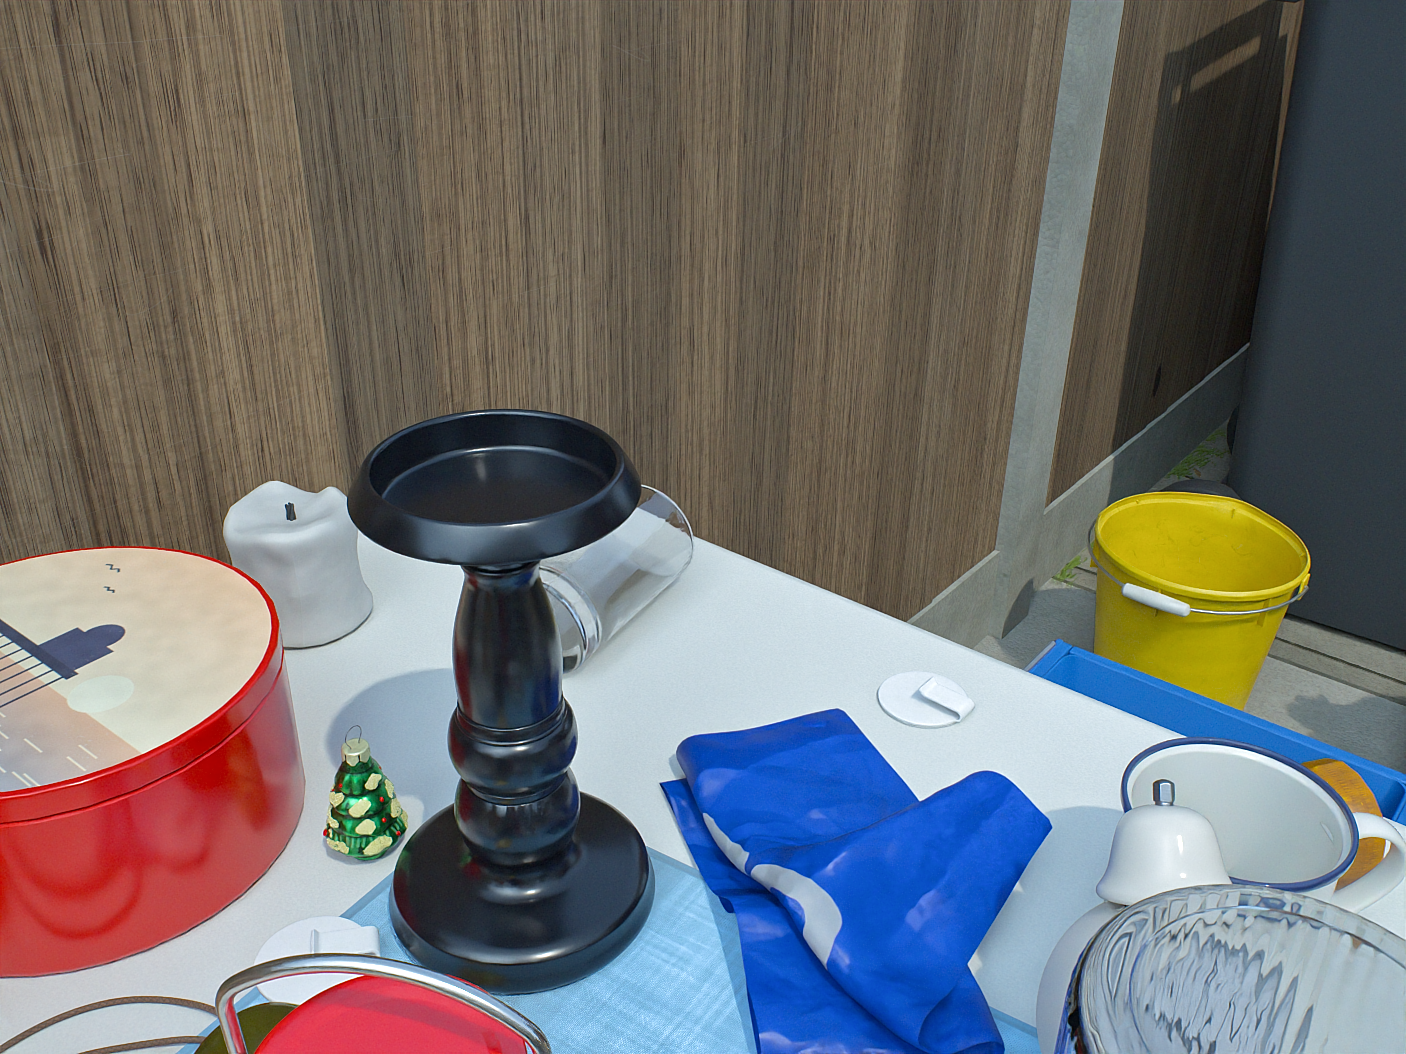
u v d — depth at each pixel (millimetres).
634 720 706
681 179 1179
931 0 1405
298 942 561
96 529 839
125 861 538
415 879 567
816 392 1474
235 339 874
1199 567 1991
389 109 912
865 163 1407
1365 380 1920
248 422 903
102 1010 539
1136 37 1851
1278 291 1939
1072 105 1707
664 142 1143
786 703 720
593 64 1046
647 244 1169
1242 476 2096
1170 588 1745
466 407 1060
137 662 581
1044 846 627
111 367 812
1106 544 1936
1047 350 1873
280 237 875
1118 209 1998
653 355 1225
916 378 1650
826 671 746
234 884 583
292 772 619
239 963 561
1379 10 1712
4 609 615
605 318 1154
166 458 861
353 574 766
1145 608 1793
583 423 514
